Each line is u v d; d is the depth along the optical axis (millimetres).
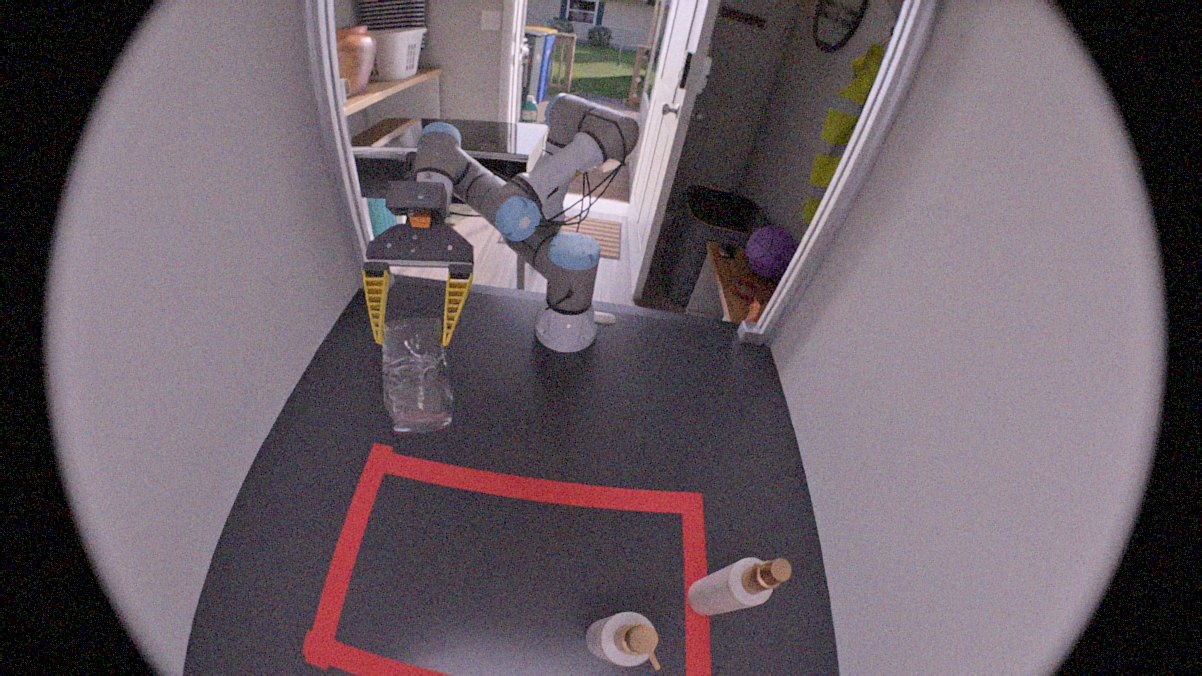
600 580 466
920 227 418
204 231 330
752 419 696
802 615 446
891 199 478
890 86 419
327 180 580
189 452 327
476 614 406
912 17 336
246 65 308
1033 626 150
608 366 736
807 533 543
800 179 1595
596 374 718
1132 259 121
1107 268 153
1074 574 132
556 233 674
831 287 632
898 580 352
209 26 215
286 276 523
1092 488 145
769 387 760
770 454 646
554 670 373
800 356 713
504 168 1281
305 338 600
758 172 2090
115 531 174
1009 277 276
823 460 581
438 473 533
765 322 808
